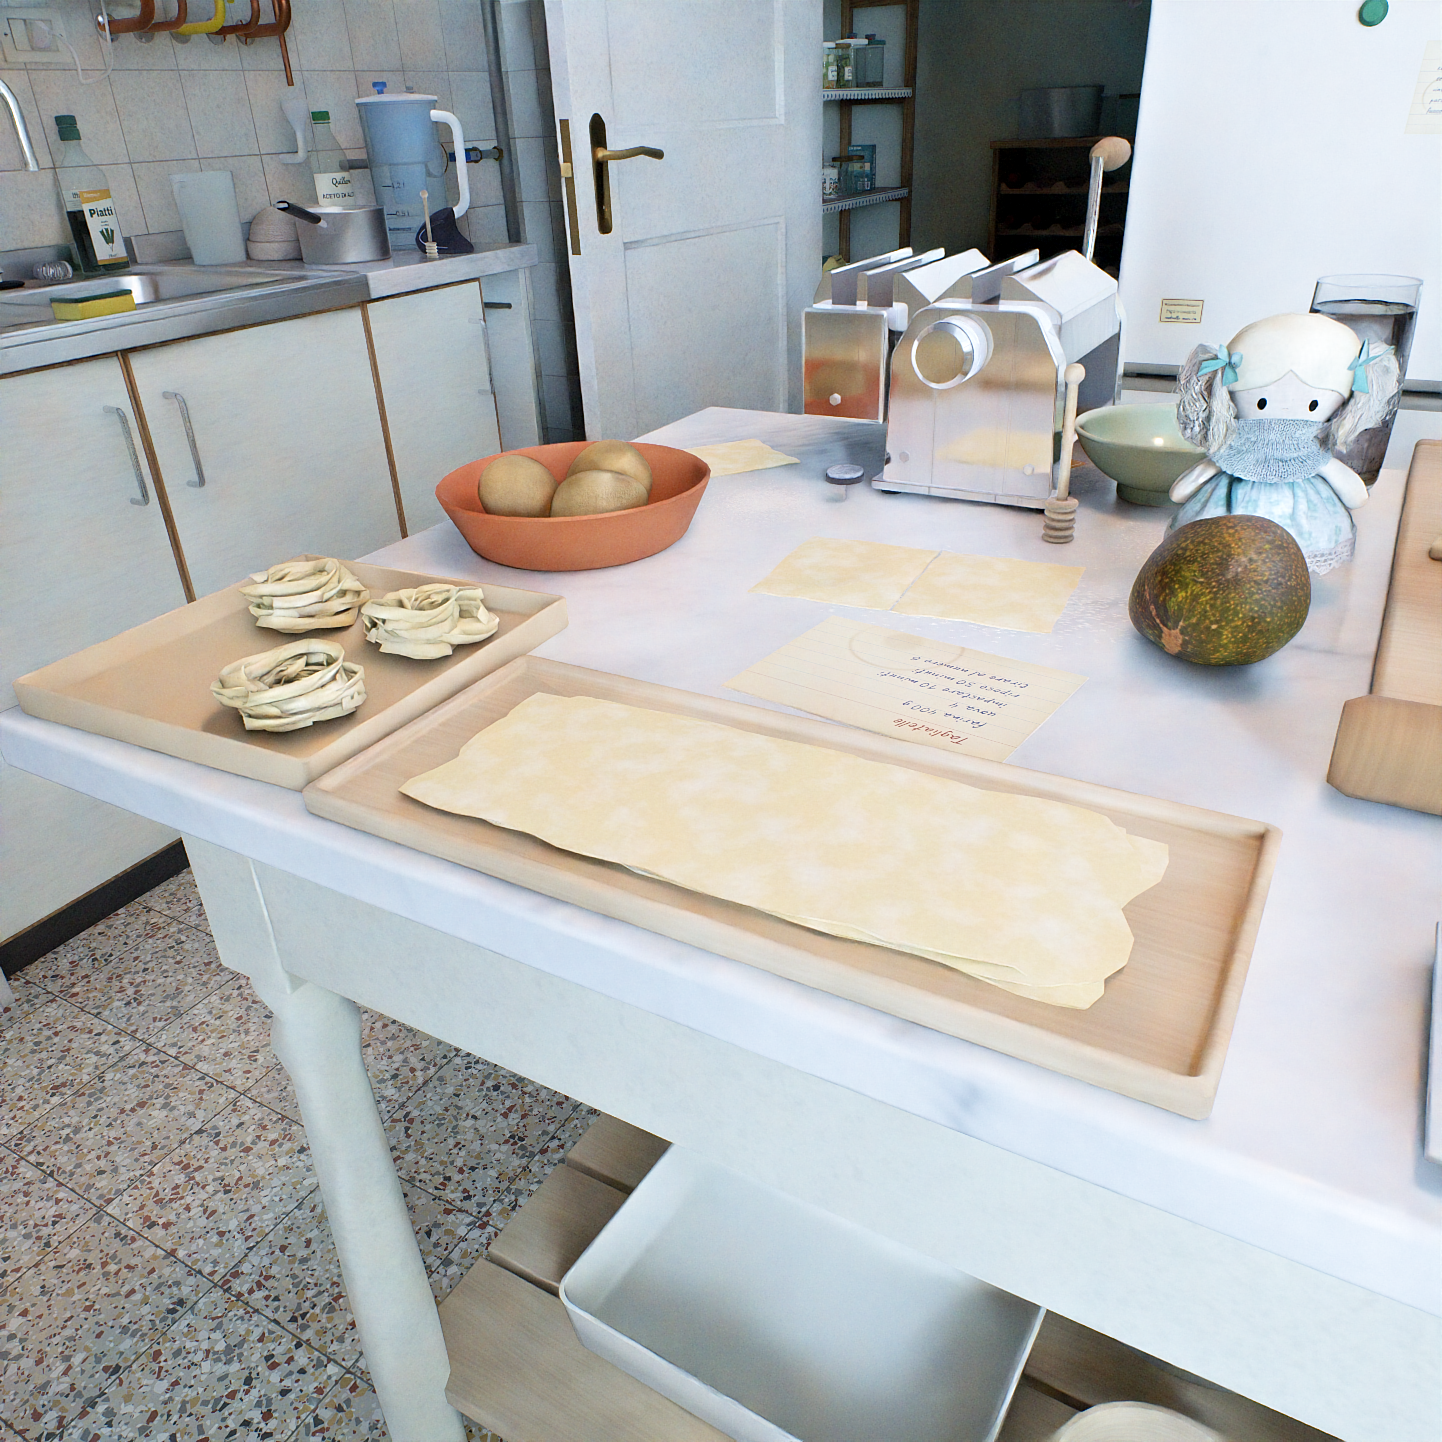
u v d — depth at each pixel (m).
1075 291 0.787
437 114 2.079
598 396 2.198
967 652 0.590
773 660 0.591
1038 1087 0.332
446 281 2.027
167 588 1.702
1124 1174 0.325
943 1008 0.346
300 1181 1.347
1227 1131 0.314
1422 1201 0.292
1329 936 0.384
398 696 0.567
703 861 0.418
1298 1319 0.380
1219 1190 0.310
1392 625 0.555
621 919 0.405
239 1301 1.212
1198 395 0.605
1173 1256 0.396
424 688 0.542
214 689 0.522
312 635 0.640
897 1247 0.957
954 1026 0.347
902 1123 0.436
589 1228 0.994
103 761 0.531
